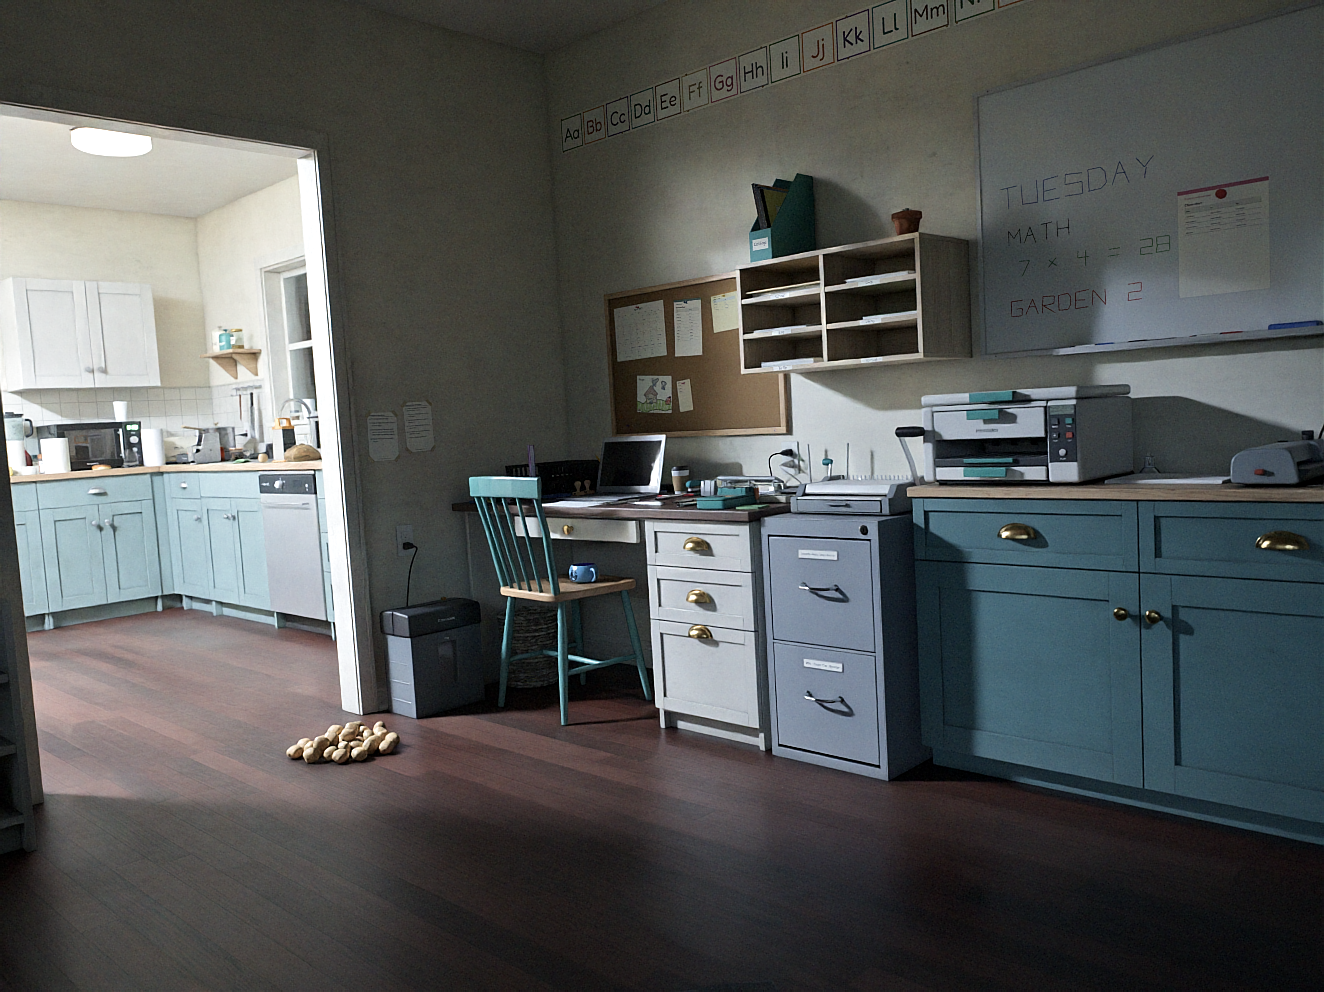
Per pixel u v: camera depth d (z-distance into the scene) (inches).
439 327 161.74
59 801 122.41
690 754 126.21
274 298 265.11
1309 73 100.88
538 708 150.51
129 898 94.97
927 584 113.60
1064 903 83.97
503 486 140.42
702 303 156.47
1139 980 72.42
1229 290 107.45
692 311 157.95
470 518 163.51
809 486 124.53
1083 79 115.44
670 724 138.12
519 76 172.35
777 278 142.57
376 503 154.21
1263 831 94.97
